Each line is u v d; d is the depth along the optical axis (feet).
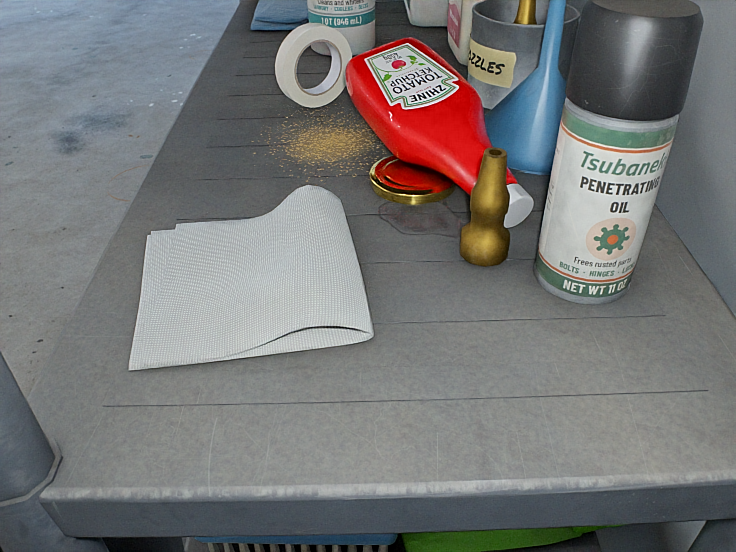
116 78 10.906
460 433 1.009
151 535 0.995
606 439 0.993
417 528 0.992
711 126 1.748
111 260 1.399
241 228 1.444
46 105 10.029
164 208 1.570
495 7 2.072
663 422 1.016
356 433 1.013
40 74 11.211
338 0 2.285
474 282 1.315
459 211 1.530
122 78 10.896
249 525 0.979
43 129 9.286
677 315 1.222
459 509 0.959
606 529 2.606
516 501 0.949
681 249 1.396
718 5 1.681
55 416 1.047
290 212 1.392
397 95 1.619
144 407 1.062
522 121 1.676
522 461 0.964
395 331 1.201
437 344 1.171
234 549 1.990
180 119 1.999
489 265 1.347
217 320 1.192
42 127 9.345
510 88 1.942
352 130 1.906
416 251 1.402
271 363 1.140
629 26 0.931
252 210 1.550
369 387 1.088
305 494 0.933
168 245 1.412
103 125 9.333
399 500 0.941
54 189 7.830
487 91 1.990
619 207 1.109
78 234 7.005
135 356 1.147
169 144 1.857
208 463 0.971
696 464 0.950
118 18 13.983
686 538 1.931
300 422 1.032
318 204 1.392
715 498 0.961
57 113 9.751
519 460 0.966
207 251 1.379
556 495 0.942
